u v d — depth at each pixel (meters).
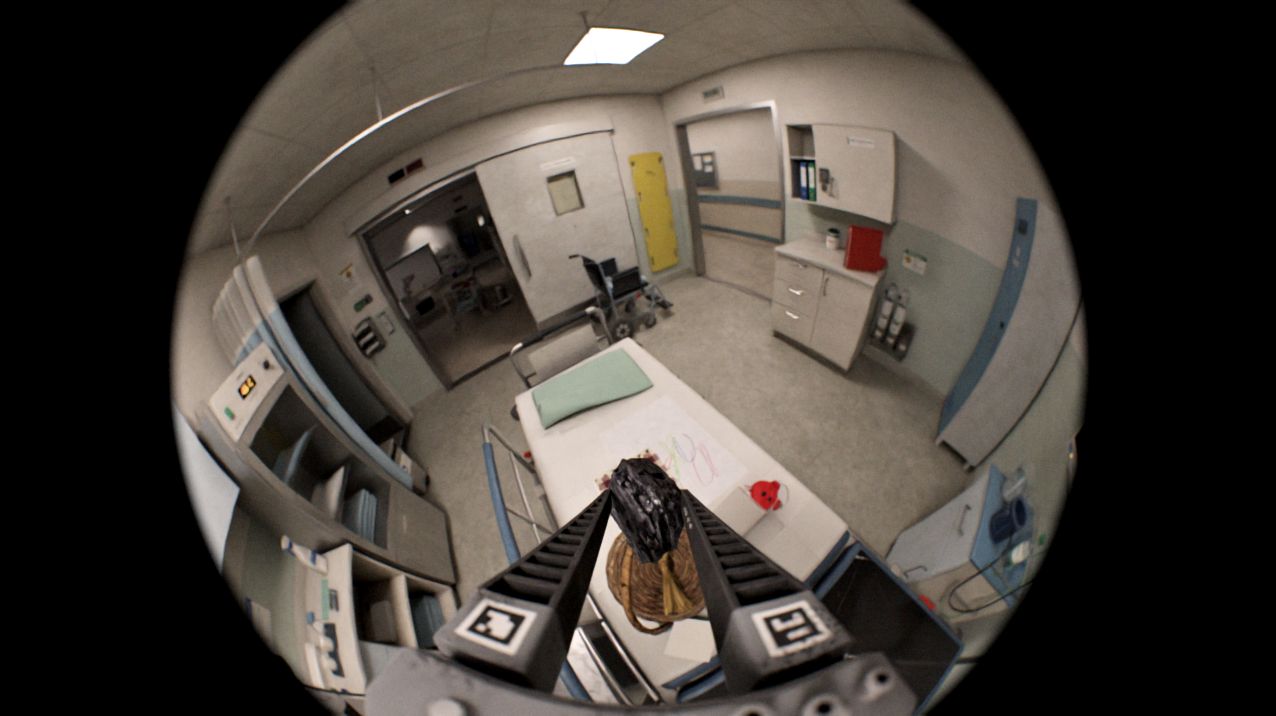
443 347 3.858
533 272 2.636
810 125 1.062
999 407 0.417
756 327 2.490
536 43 0.680
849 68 0.526
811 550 0.445
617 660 0.580
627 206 2.839
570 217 2.525
